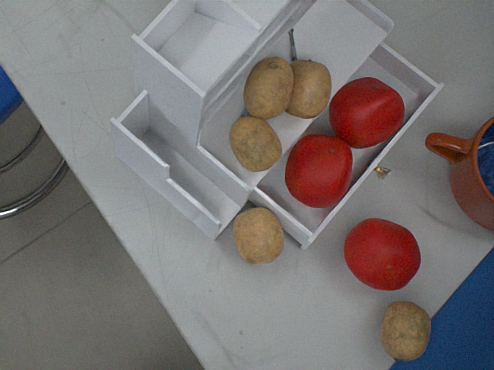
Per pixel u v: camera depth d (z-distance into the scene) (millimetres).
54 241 1532
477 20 855
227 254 794
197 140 731
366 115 751
